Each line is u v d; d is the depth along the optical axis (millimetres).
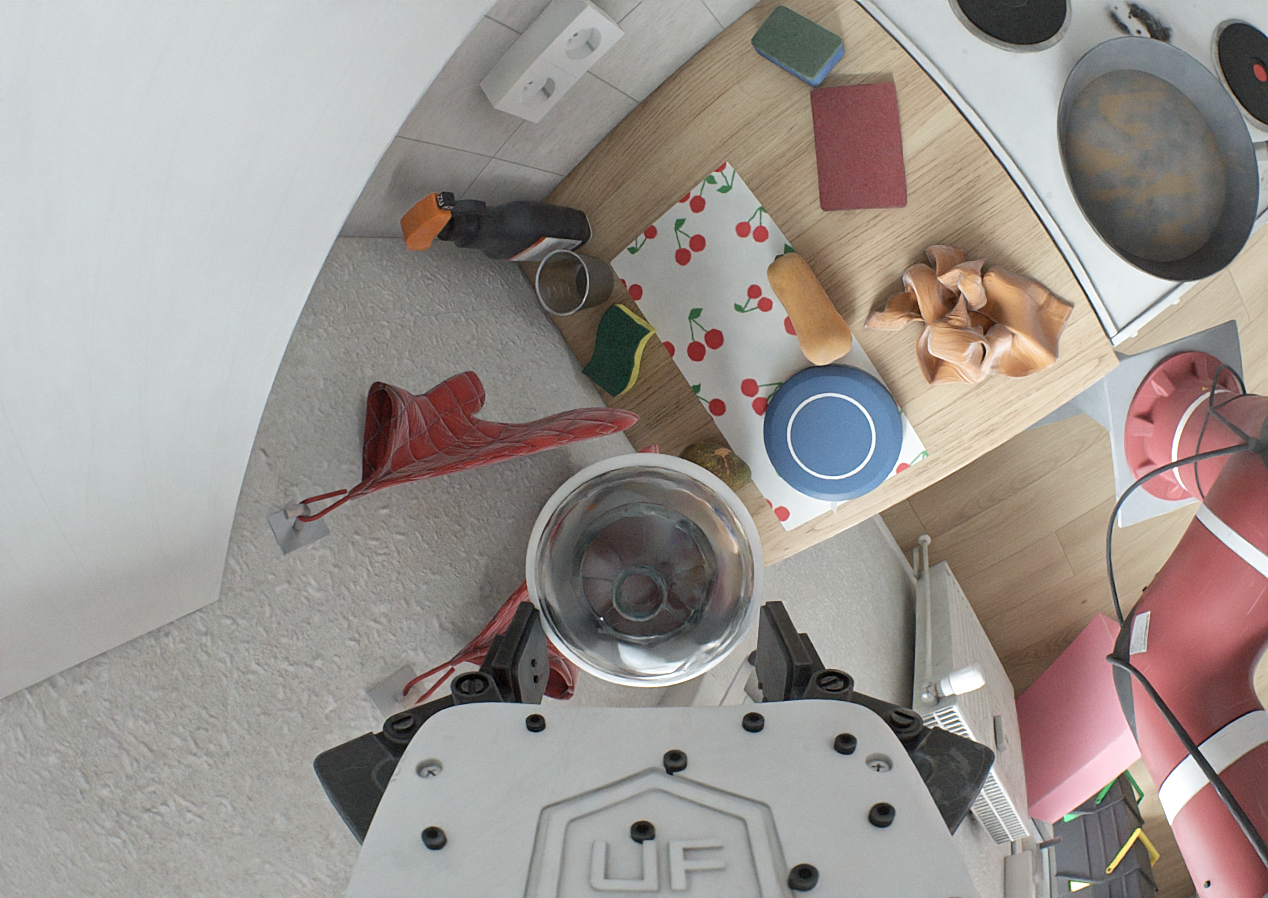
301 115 53
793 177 557
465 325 578
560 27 376
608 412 508
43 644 72
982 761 85
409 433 398
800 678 122
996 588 1362
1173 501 486
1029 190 457
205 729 165
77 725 89
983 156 467
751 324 609
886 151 501
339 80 53
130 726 122
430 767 67
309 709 233
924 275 494
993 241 482
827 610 889
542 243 594
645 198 634
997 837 758
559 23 375
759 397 621
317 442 353
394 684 293
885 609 1123
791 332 591
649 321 662
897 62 481
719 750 77
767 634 147
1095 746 853
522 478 523
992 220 478
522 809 60
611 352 663
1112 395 513
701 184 601
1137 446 497
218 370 83
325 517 326
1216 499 247
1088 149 410
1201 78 301
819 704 90
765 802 64
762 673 150
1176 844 1012
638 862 52
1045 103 431
